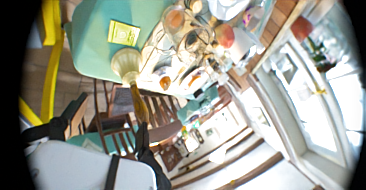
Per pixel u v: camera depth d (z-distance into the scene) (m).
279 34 0.457
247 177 1.702
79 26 0.115
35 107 0.396
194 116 1.671
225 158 3.508
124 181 0.057
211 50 0.394
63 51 0.411
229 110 5.682
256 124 2.705
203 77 0.558
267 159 1.679
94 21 0.102
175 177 4.768
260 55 0.841
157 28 0.190
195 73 0.471
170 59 0.300
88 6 0.108
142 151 0.107
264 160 1.881
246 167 2.168
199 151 6.304
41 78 0.356
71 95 0.682
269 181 1.310
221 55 0.486
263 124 1.977
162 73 0.303
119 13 0.120
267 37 0.609
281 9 0.361
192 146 10.390
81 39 0.105
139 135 0.124
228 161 2.879
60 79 0.503
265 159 1.882
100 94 0.985
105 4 0.096
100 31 0.119
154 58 0.256
